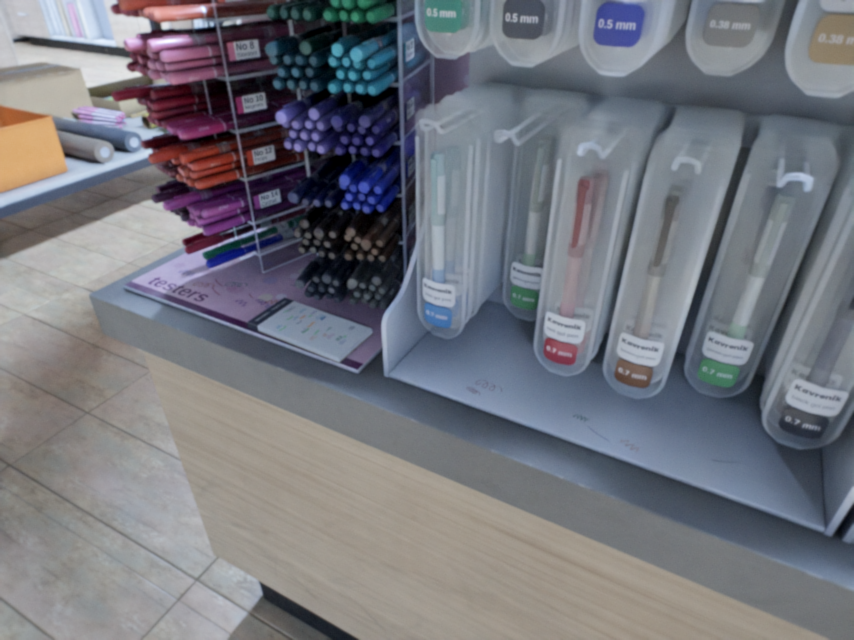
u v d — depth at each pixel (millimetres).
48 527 1004
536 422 423
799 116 372
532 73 439
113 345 1450
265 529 708
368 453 519
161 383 646
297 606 845
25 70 2115
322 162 666
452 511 502
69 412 1245
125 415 1238
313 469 580
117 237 1966
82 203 2214
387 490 534
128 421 1223
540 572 485
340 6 387
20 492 1066
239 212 568
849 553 339
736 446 404
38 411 1247
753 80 374
